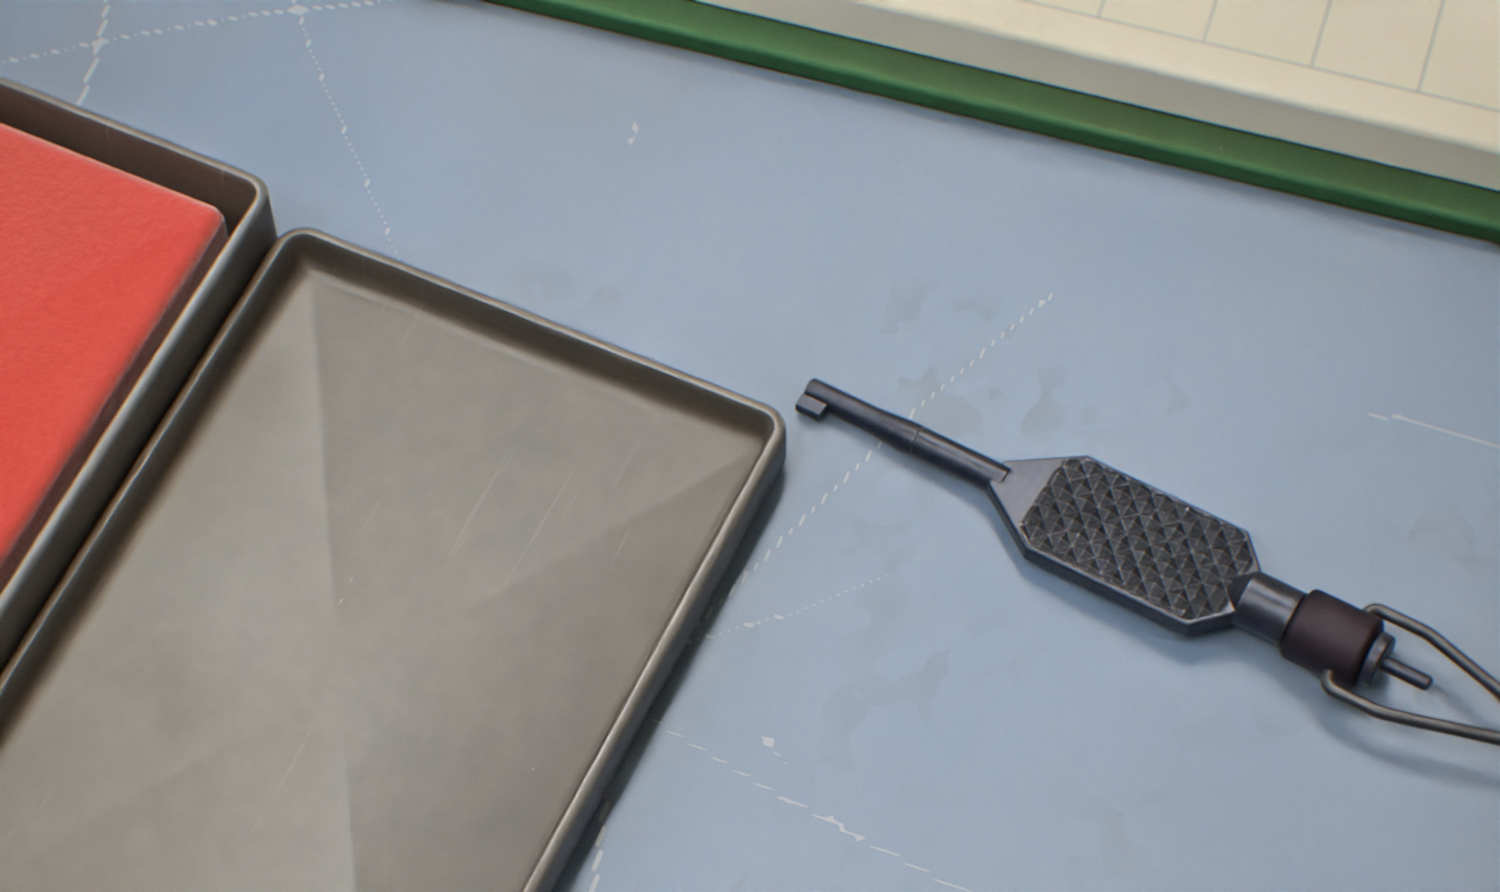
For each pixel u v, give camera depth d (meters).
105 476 0.440
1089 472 0.446
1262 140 0.469
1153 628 0.441
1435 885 0.424
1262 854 0.427
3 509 0.436
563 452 0.451
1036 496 0.445
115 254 0.453
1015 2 0.469
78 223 0.455
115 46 0.486
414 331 0.460
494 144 0.477
